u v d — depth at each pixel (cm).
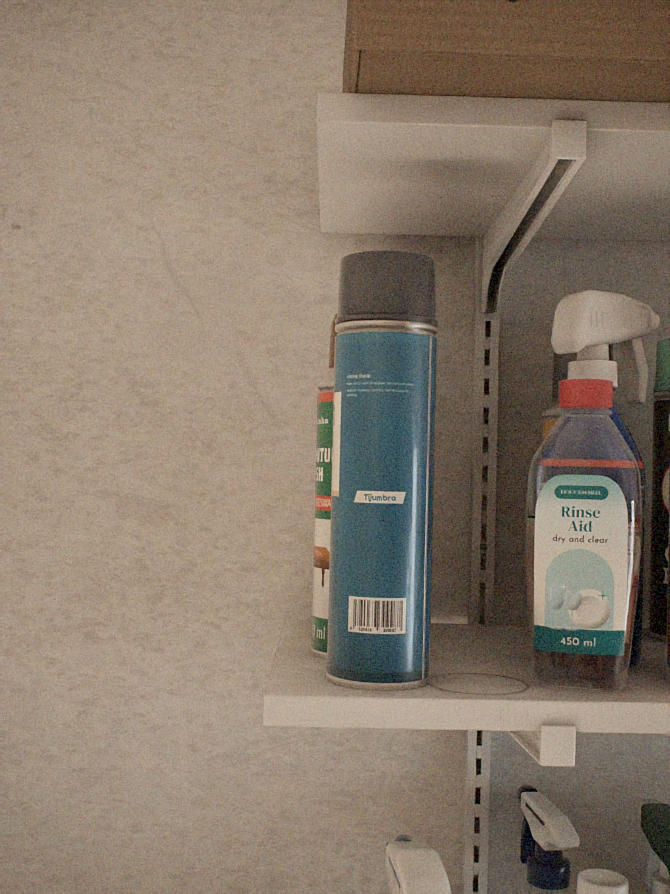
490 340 87.5
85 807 87.6
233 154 89.2
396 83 57.6
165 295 88.8
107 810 87.6
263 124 89.2
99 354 88.6
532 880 79.4
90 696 87.8
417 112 59.1
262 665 88.0
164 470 88.4
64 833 87.5
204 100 89.3
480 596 88.3
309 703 58.2
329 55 89.5
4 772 87.6
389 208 78.6
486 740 86.6
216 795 87.7
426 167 67.5
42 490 88.3
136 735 87.8
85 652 87.9
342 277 62.6
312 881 87.6
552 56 53.2
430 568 62.2
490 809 87.9
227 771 87.8
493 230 82.0
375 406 60.3
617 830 87.9
